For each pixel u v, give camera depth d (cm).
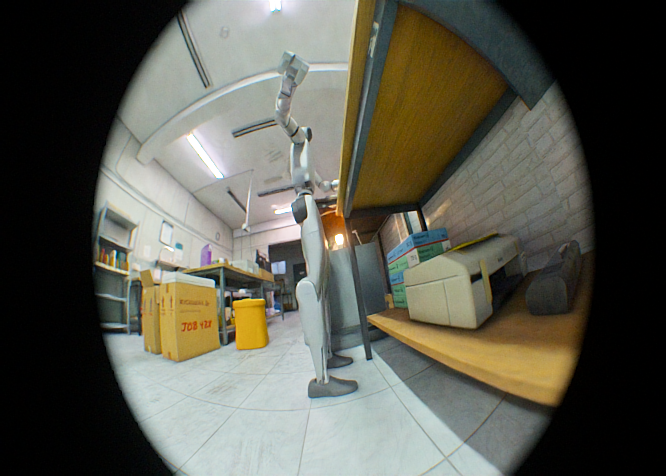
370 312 95.1
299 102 194.0
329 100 203.3
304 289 50.7
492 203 42.9
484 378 9.8
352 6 83.3
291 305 680.0
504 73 11.3
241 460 13.8
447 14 7.4
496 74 17.9
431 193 77.8
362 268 102.5
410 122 39.1
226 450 14.6
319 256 54.1
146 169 112.9
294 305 691.0
